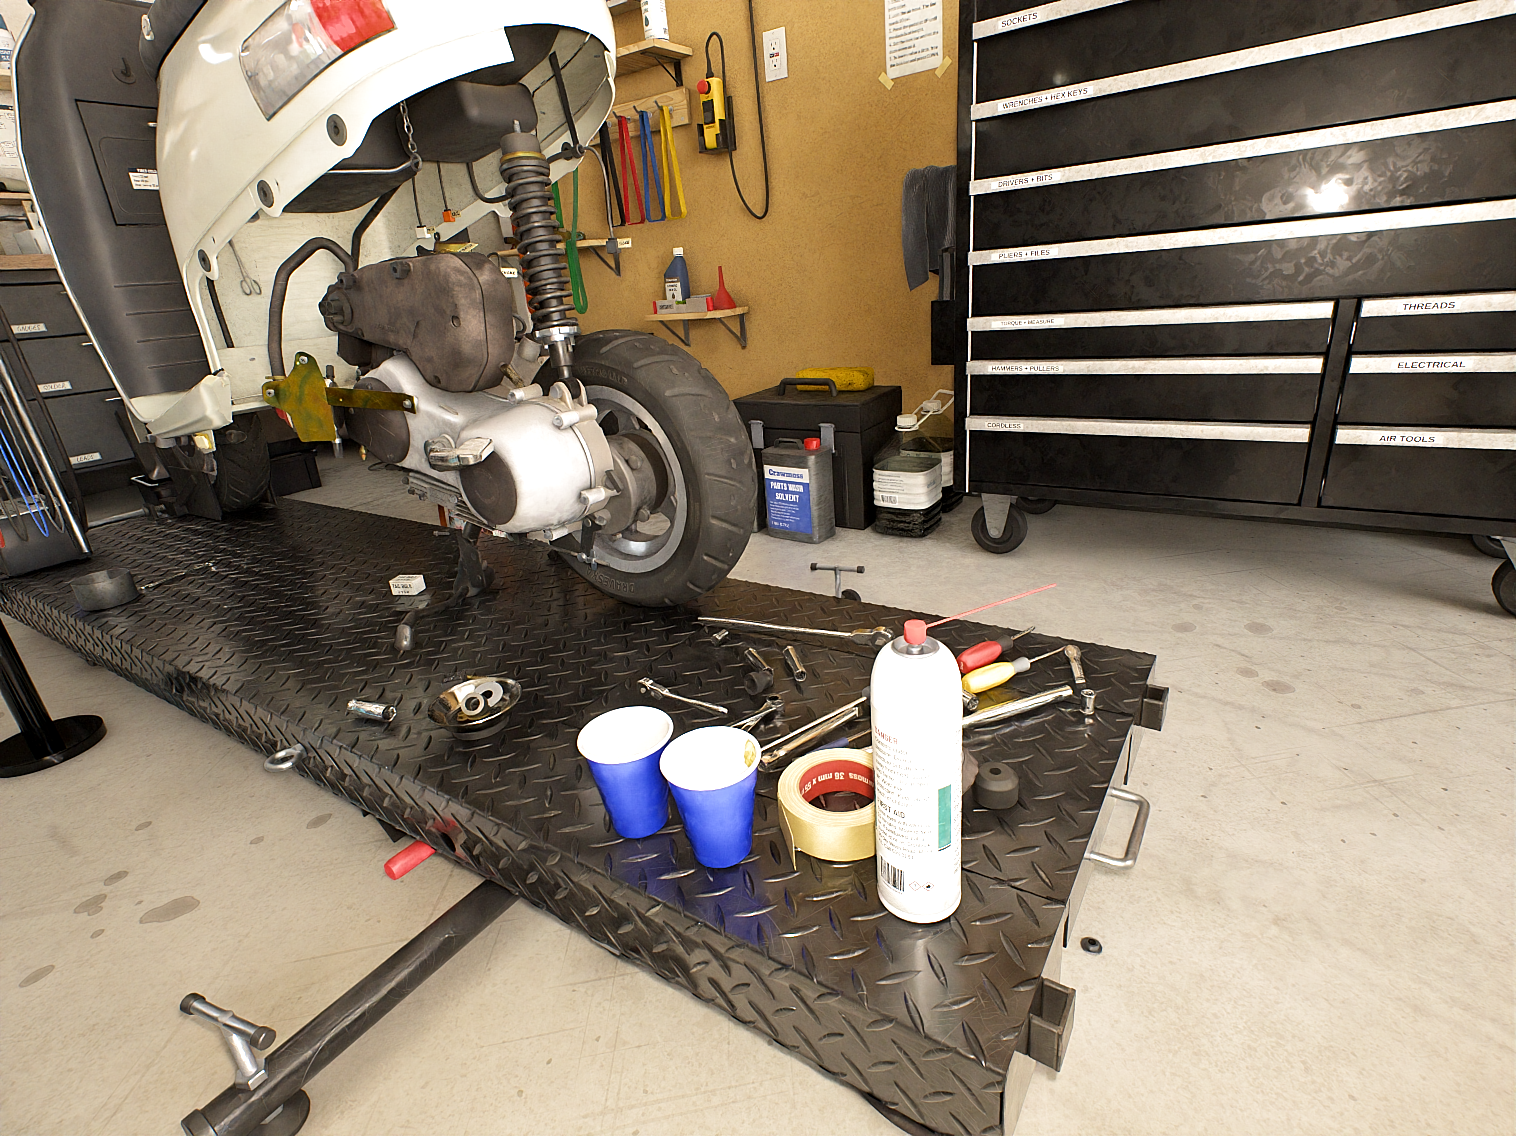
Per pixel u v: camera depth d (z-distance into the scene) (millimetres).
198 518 1987
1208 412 1406
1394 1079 648
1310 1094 641
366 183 1278
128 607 1415
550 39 1045
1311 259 1252
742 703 923
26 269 2598
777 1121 654
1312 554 1641
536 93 1281
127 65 1442
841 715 854
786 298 2331
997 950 571
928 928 594
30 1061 775
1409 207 1493
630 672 1017
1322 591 1478
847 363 2295
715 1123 656
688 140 2327
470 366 993
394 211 1551
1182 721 1128
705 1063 706
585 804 770
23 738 1339
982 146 1457
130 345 1571
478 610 1257
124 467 3365
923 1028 519
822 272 2237
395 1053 743
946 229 1712
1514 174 1102
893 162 2019
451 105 1096
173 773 1232
